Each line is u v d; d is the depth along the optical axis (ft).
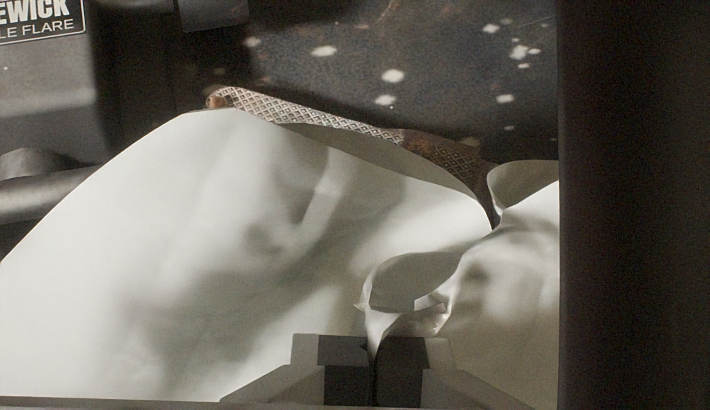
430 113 1.333
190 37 1.383
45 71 1.073
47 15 1.107
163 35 1.340
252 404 0.503
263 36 1.387
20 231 0.856
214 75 1.354
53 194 0.751
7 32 1.095
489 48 1.385
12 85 1.064
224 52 1.373
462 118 1.331
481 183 1.214
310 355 0.624
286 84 1.350
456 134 1.319
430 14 1.411
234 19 1.205
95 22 1.134
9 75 1.070
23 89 1.062
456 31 1.398
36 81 1.067
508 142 1.315
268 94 1.342
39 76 1.070
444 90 1.351
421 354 0.633
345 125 1.236
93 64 1.085
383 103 1.339
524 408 0.560
